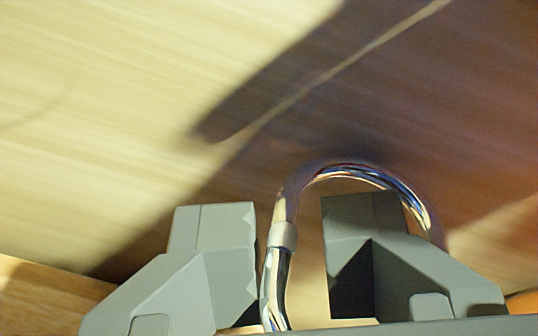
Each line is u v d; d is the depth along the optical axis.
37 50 0.158
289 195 0.161
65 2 0.149
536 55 0.153
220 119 0.170
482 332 0.105
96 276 0.217
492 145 0.172
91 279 0.210
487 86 0.159
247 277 0.144
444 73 0.157
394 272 0.136
